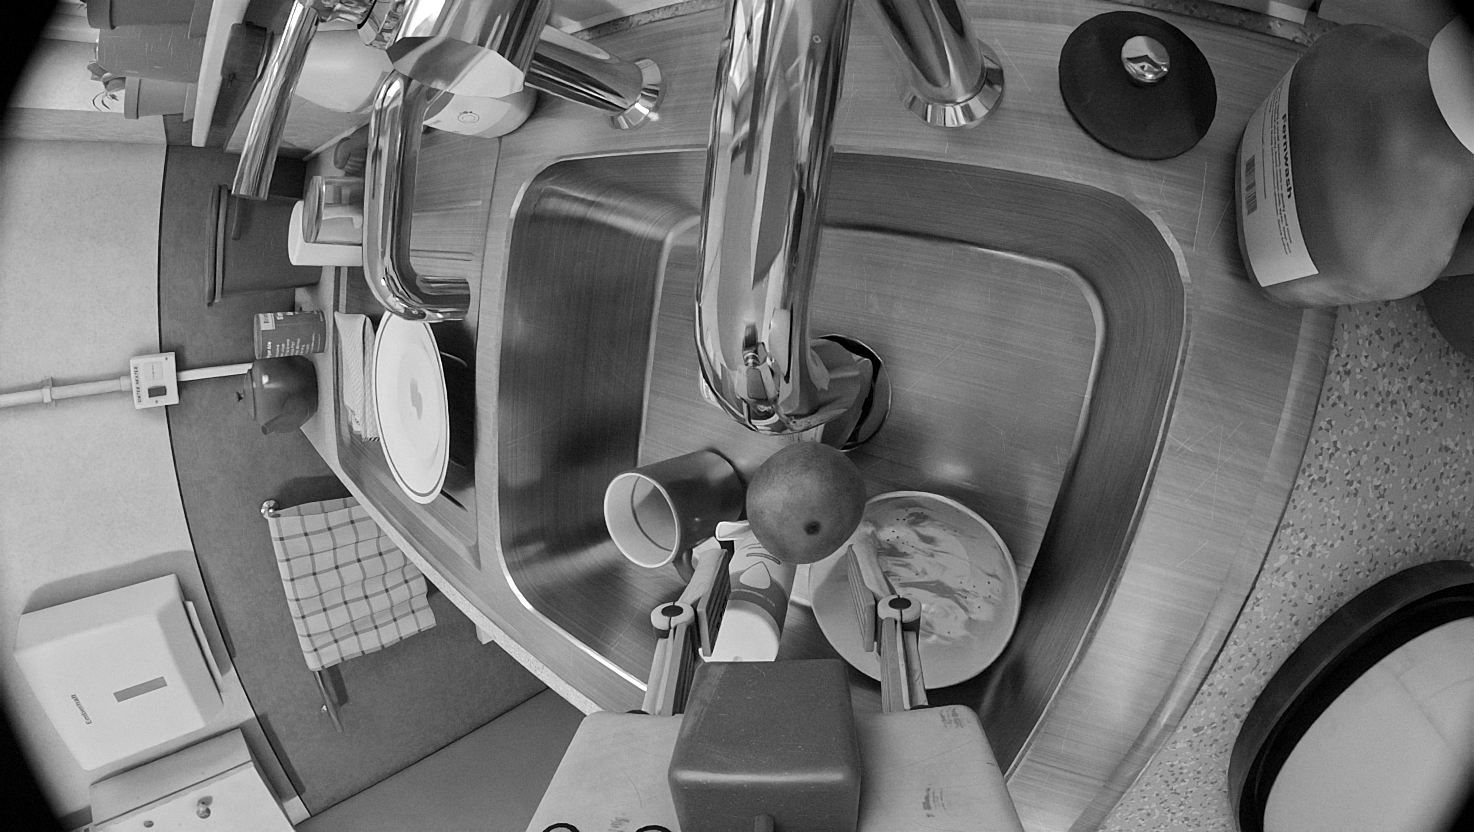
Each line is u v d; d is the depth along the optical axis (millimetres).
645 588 445
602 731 106
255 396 577
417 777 1097
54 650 296
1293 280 105
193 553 610
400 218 172
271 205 514
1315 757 100
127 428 480
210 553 644
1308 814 88
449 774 1152
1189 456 162
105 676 371
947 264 353
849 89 211
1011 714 261
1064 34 159
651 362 497
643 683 337
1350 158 64
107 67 159
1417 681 75
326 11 114
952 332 359
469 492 424
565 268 393
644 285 469
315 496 855
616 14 266
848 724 82
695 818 72
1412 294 66
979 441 359
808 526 295
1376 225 62
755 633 260
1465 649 65
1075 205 199
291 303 736
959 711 105
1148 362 201
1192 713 164
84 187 332
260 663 741
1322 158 72
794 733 80
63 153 284
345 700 943
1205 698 161
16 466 296
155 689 453
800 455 307
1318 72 66
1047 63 166
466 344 396
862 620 199
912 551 388
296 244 421
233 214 461
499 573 407
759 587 287
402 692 1104
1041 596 308
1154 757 171
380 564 937
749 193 81
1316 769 96
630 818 80
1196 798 160
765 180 80
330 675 906
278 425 572
